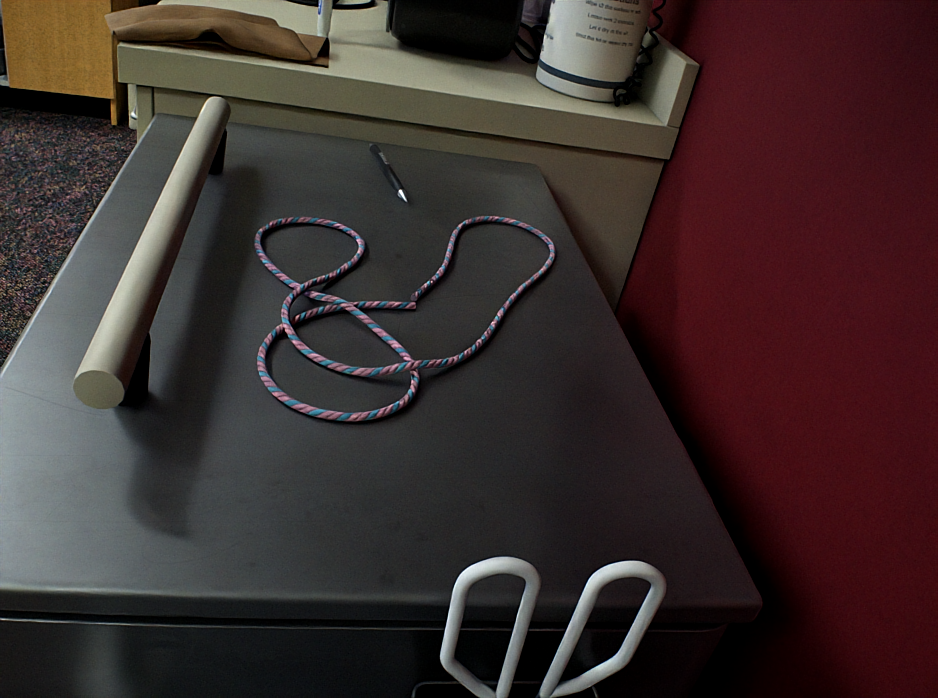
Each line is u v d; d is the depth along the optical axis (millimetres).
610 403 538
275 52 868
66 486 390
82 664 371
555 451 484
